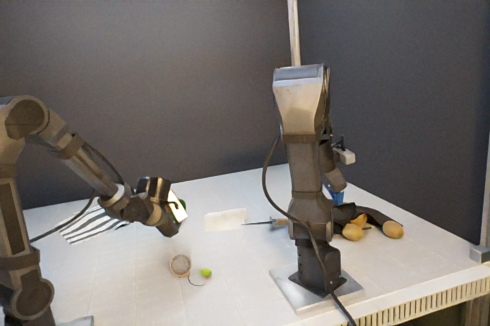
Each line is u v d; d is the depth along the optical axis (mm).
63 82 1301
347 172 1299
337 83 1264
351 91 1187
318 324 615
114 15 1300
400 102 968
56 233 1109
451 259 762
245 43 1465
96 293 768
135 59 1355
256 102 1536
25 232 534
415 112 920
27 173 1334
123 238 1026
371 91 1083
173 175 1501
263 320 635
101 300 741
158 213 767
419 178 945
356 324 626
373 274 737
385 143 1060
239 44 1458
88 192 1414
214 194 1324
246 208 1159
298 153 575
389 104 1013
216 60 1446
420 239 856
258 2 1443
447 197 863
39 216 1274
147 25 1340
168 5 1346
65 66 1291
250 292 719
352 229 866
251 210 1139
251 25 1455
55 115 547
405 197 1012
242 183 1420
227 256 869
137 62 1359
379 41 1009
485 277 699
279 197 1228
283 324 620
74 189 1396
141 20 1330
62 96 1310
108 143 1395
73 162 602
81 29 1279
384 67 1007
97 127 1370
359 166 1216
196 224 1073
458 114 793
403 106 959
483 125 739
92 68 1318
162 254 910
